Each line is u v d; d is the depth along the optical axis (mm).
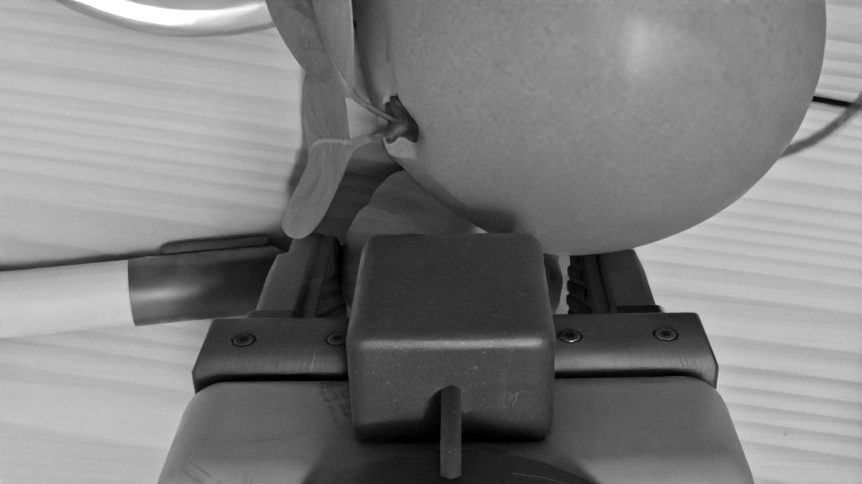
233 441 169
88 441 285
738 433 331
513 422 163
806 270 317
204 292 261
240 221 276
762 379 326
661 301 310
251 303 265
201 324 282
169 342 282
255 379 189
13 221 263
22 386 277
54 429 282
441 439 150
